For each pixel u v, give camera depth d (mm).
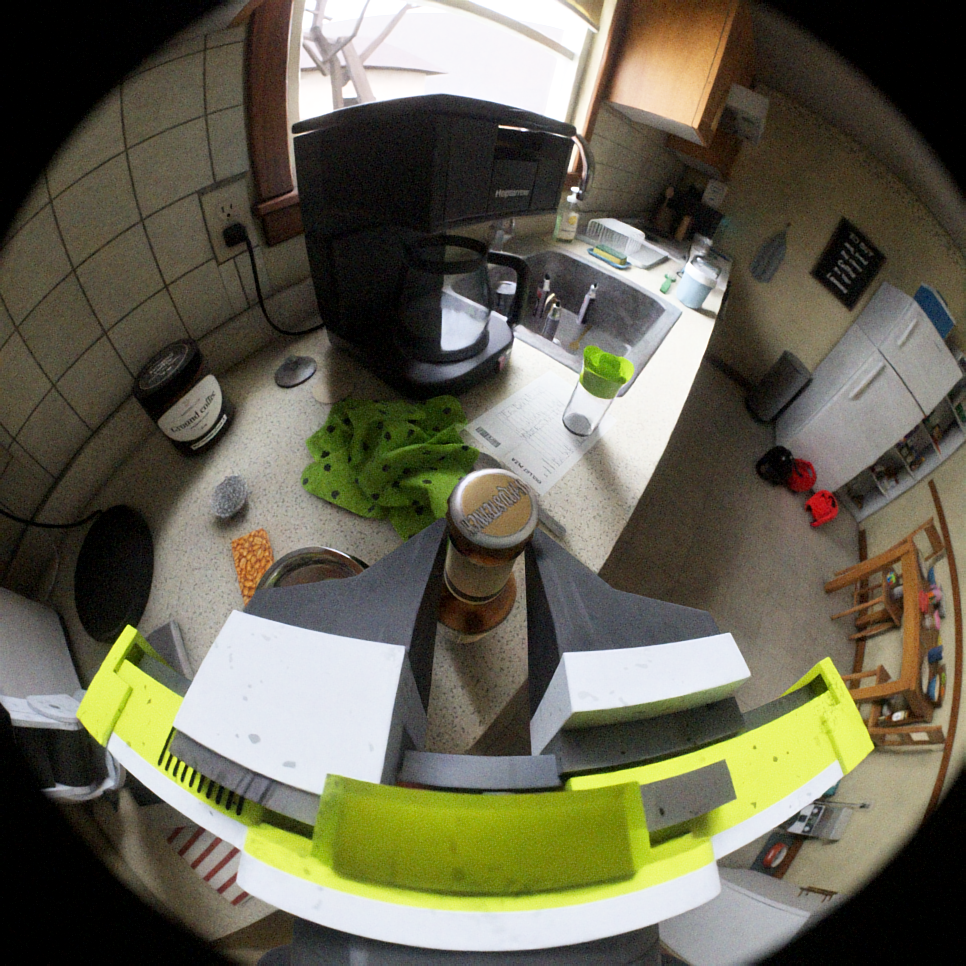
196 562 248
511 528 79
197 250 234
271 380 388
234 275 311
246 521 284
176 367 229
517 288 338
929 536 696
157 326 248
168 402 231
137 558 213
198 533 264
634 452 408
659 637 54
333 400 377
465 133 138
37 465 124
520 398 425
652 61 295
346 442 348
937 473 856
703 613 59
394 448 327
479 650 263
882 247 660
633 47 275
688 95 343
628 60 327
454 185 173
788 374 1669
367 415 304
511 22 197
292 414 362
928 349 554
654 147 899
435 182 160
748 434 1931
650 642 53
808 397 1644
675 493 1532
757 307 1756
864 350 1027
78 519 210
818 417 1437
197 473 298
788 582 1345
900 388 844
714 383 2177
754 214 1283
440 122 120
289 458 331
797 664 1085
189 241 215
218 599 237
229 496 280
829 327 1389
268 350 420
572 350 787
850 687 966
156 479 280
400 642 52
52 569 153
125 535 220
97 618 158
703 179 1338
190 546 254
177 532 257
